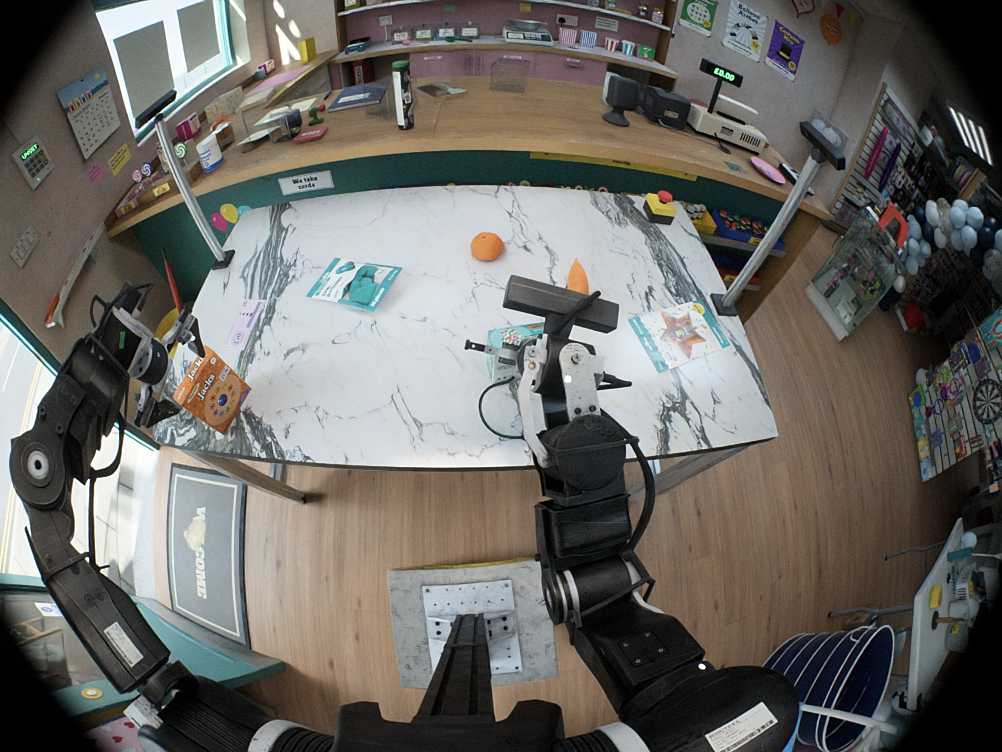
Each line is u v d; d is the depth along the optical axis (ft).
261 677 2.163
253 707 0.317
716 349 2.248
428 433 1.903
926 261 4.382
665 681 0.453
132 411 3.365
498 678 1.984
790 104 6.057
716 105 2.977
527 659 2.076
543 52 5.537
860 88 3.259
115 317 0.685
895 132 3.205
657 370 2.144
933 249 3.428
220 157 2.649
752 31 4.287
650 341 2.249
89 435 0.430
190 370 1.498
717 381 2.131
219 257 2.451
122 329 0.706
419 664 2.013
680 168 2.870
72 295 1.865
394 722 0.429
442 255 2.544
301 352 2.108
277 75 4.864
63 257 1.511
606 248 2.668
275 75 4.913
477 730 0.413
